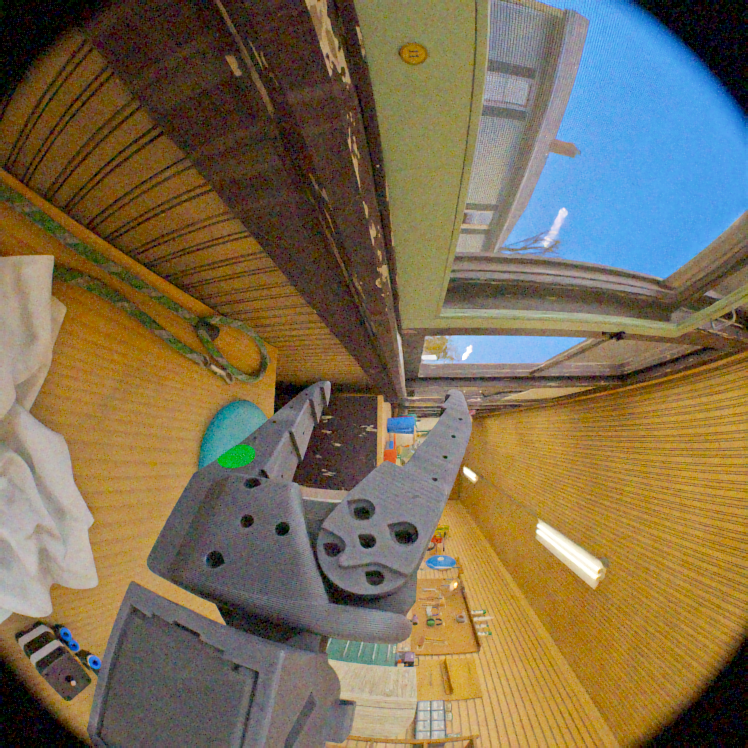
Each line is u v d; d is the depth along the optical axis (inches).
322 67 2.80
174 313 11.11
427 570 144.94
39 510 2.99
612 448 62.08
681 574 20.63
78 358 6.13
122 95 2.58
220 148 5.60
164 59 1.98
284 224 9.62
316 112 3.88
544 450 110.89
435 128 5.23
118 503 7.27
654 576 29.47
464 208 8.45
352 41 2.60
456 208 8.50
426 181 7.26
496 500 174.43
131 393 8.68
